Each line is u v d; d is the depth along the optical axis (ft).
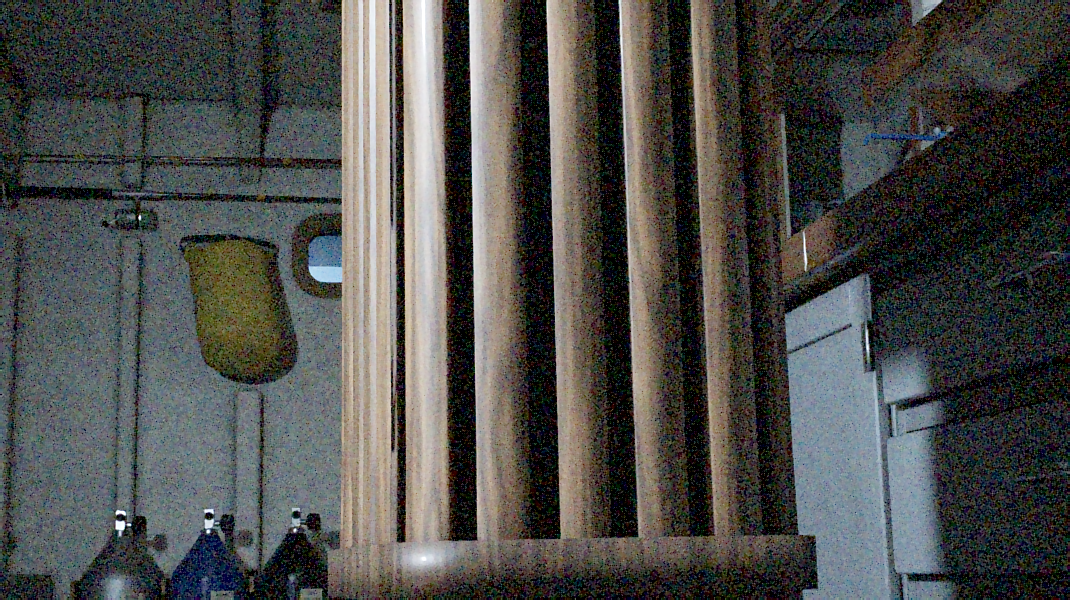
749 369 2.268
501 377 2.158
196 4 11.315
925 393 4.379
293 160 13.220
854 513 4.950
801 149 14.565
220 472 13.029
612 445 2.253
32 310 12.993
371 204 2.405
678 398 2.218
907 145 14.777
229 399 13.156
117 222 13.042
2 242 12.875
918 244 4.407
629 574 2.128
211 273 12.610
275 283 13.413
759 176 2.359
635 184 2.261
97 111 13.406
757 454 2.247
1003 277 3.636
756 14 2.409
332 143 13.739
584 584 2.108
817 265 4.868
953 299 4.194
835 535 5.116
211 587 11.609
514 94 2.239
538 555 2.099
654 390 2.210
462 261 2.273
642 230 2.251
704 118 2.316
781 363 2.336
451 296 2.208
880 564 4.686
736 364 2.261
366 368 2.398
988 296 3.988
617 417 2.263
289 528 12.044
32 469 12.755
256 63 12.081
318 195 13.628
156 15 11.517
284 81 13.115
